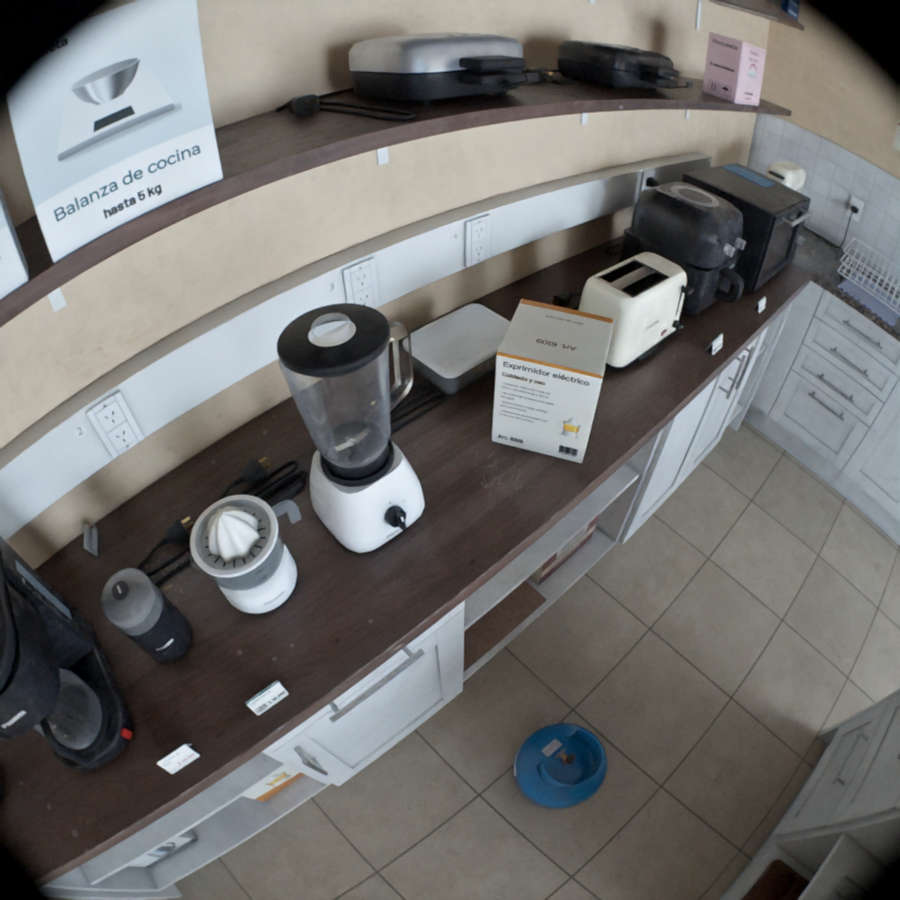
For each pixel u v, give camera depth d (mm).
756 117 1771
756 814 1249
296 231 880
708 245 1134
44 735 480
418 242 1023
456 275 1247
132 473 924
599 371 833
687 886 1126
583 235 1493
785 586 1787
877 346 1500
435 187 1027
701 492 2085
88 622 742
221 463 1001
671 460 1589
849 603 1709
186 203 421
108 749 595
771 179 1461
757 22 1293
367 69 587
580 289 1387
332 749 1049
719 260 1189
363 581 843
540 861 1237
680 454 1642
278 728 684
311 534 899
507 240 1198
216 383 895
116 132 321
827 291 1606
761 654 1621
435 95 582
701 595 1789
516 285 1392
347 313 670
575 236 1470
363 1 615
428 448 1020
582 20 907
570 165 1251
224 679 727
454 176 1039
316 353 618
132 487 941
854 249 1788
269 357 949
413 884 1194
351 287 973
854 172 1549
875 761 881
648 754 1437
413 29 716
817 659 1578
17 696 417
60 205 327
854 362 1666
